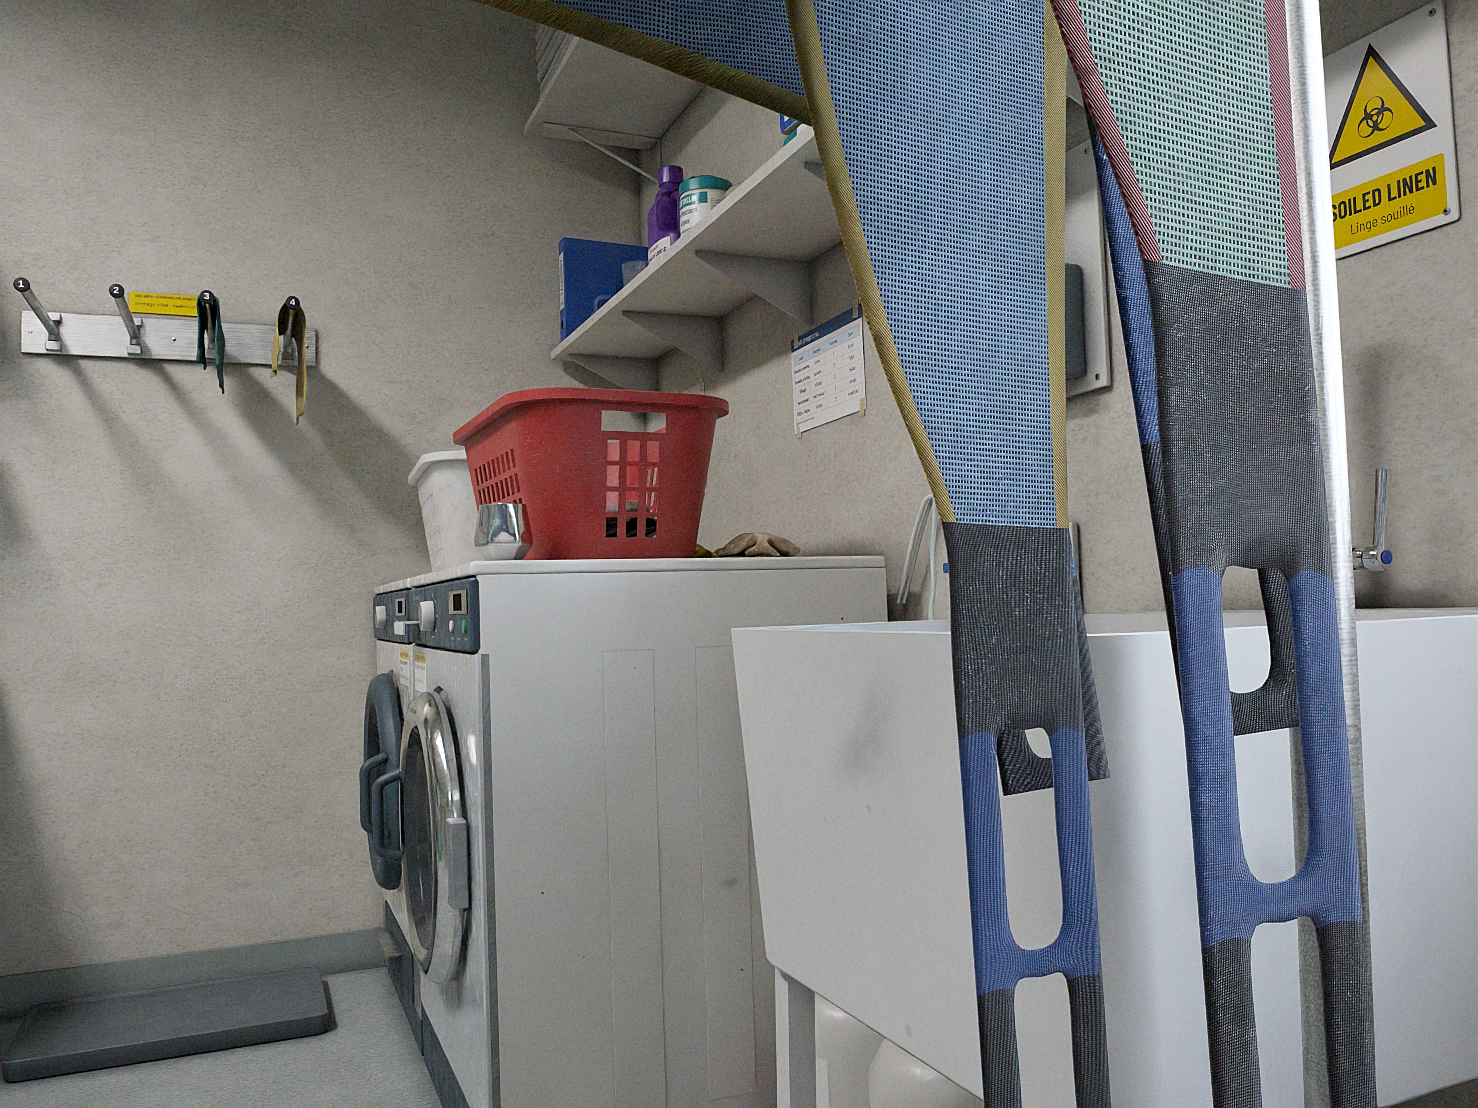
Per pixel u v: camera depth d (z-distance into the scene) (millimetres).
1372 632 758
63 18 2719
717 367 2733
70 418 2686
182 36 2826
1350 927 381
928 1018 866
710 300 2579
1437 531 1095
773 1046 1787
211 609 2789
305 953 2831
